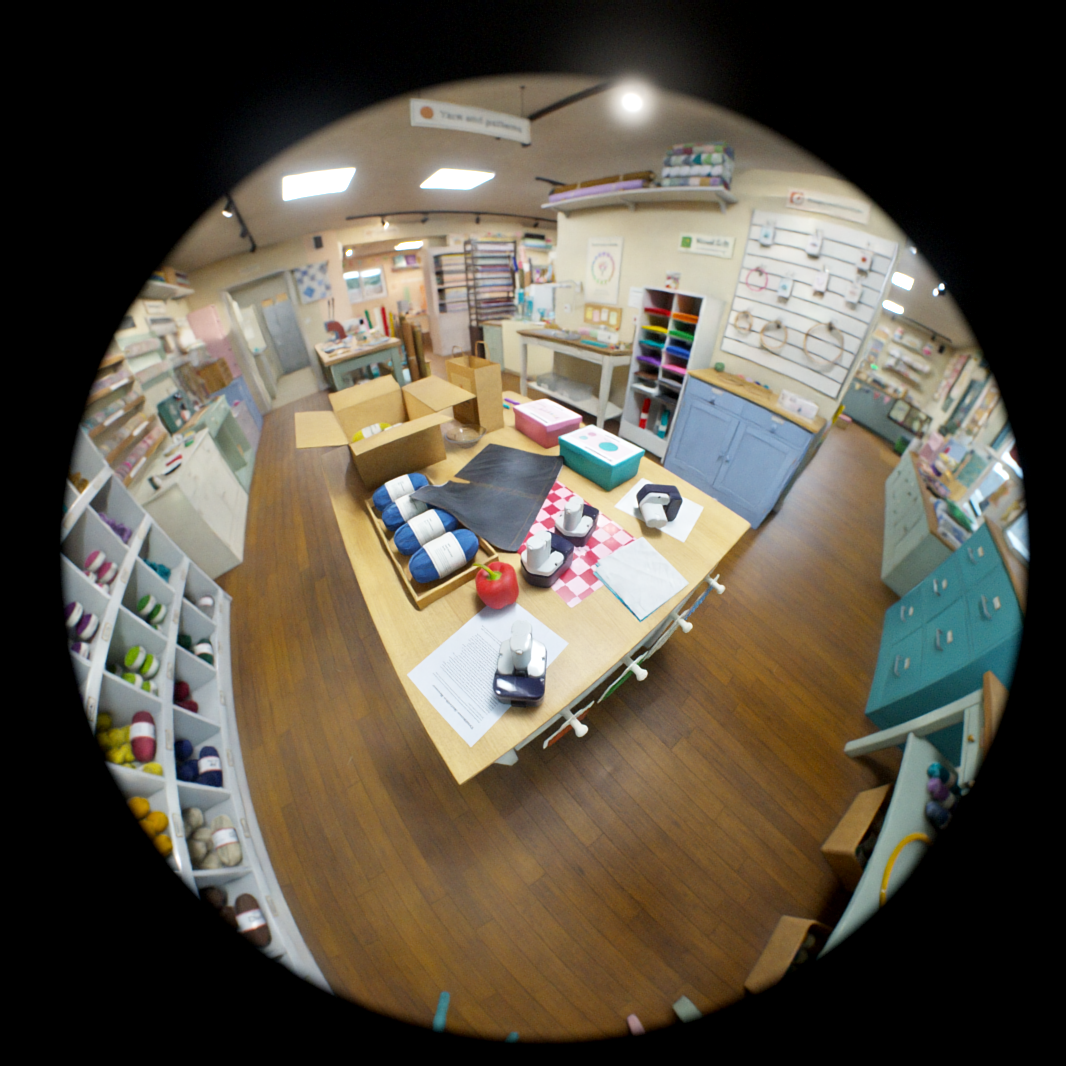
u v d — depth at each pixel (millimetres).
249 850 567
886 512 2166
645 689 1200
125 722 478
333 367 1851
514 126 768
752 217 1044
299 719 1026
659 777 961
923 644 873
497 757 395
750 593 1530
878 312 868
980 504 1861
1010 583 459
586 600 582
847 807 754
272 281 4206
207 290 1992
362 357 1955
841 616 1406
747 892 630
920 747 578
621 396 2738
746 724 1069
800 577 1609
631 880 719
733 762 971
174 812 400
